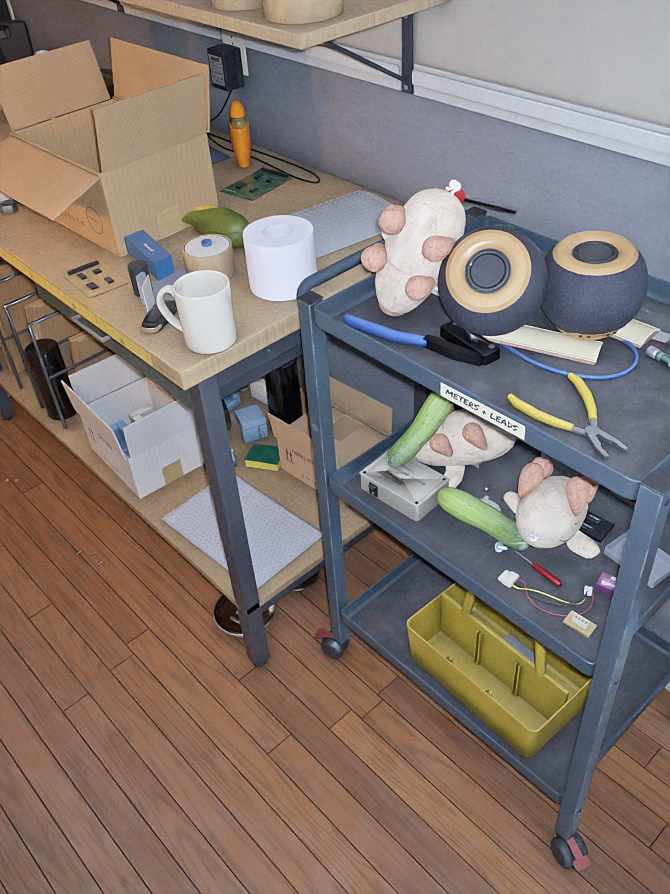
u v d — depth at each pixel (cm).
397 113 145.0
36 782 157.1
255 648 168.2
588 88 115.9
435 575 171.4
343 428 190.6
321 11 113.2
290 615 183.2
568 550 127.4
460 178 141.4
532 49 119.4
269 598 163.4
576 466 92.7
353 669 171.8
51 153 142.7
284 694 168.3
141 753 160.4
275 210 154.8
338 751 158.3
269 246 124.4
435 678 151.8
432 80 133.8
